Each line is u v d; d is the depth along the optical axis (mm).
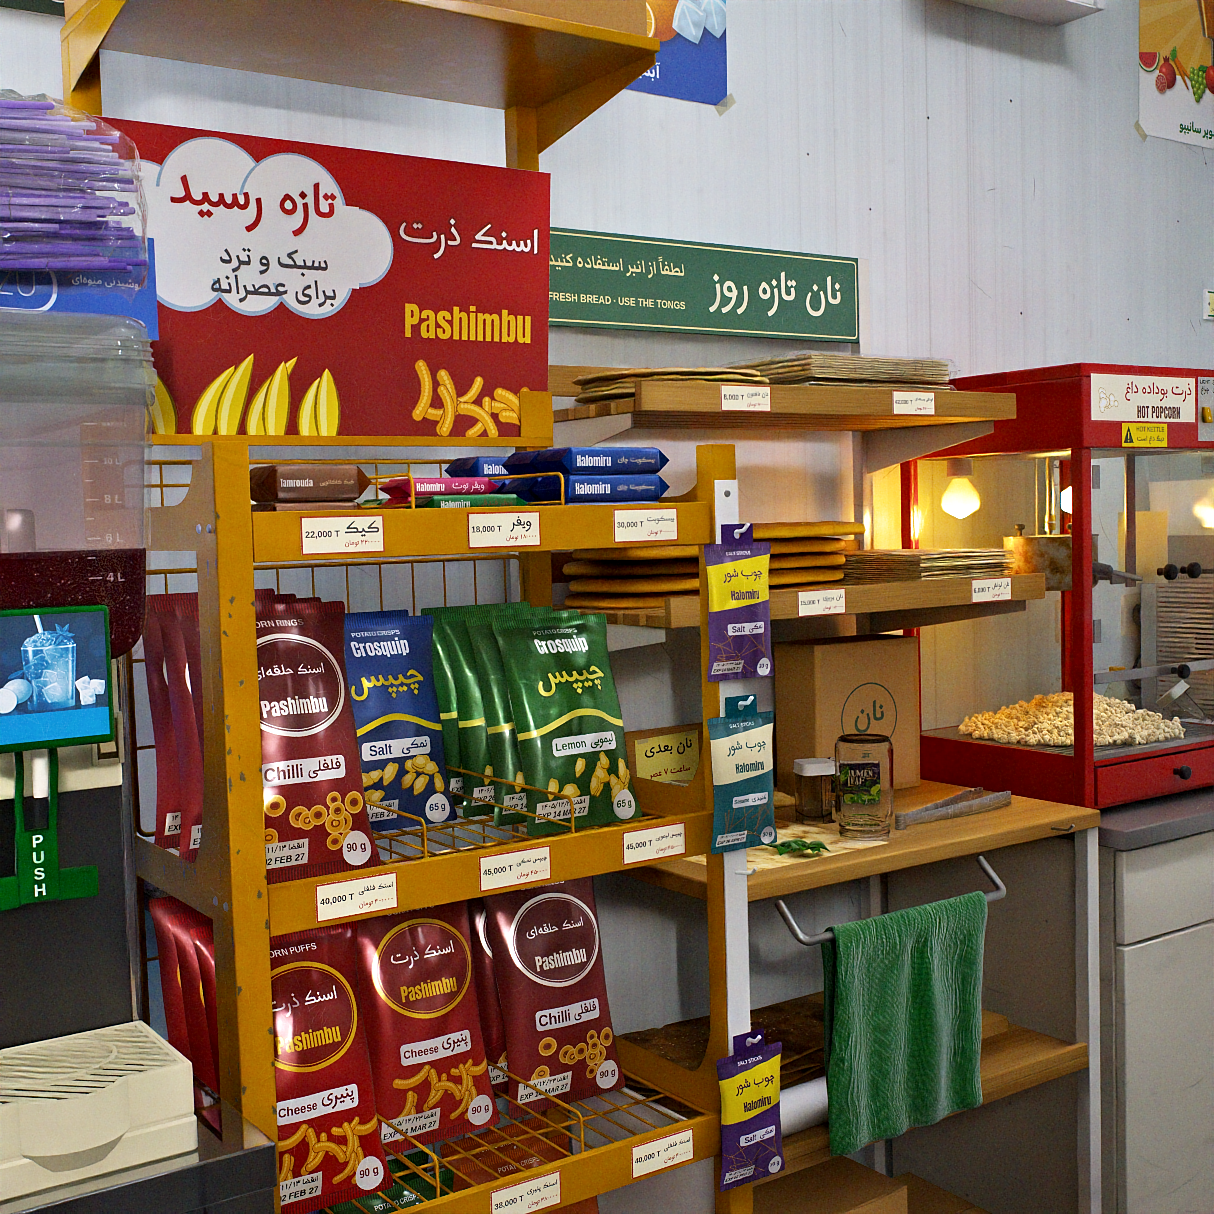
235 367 1727
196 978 1634
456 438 1892
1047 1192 2332
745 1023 1698
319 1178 1532
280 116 1960
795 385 2124
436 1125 1697
